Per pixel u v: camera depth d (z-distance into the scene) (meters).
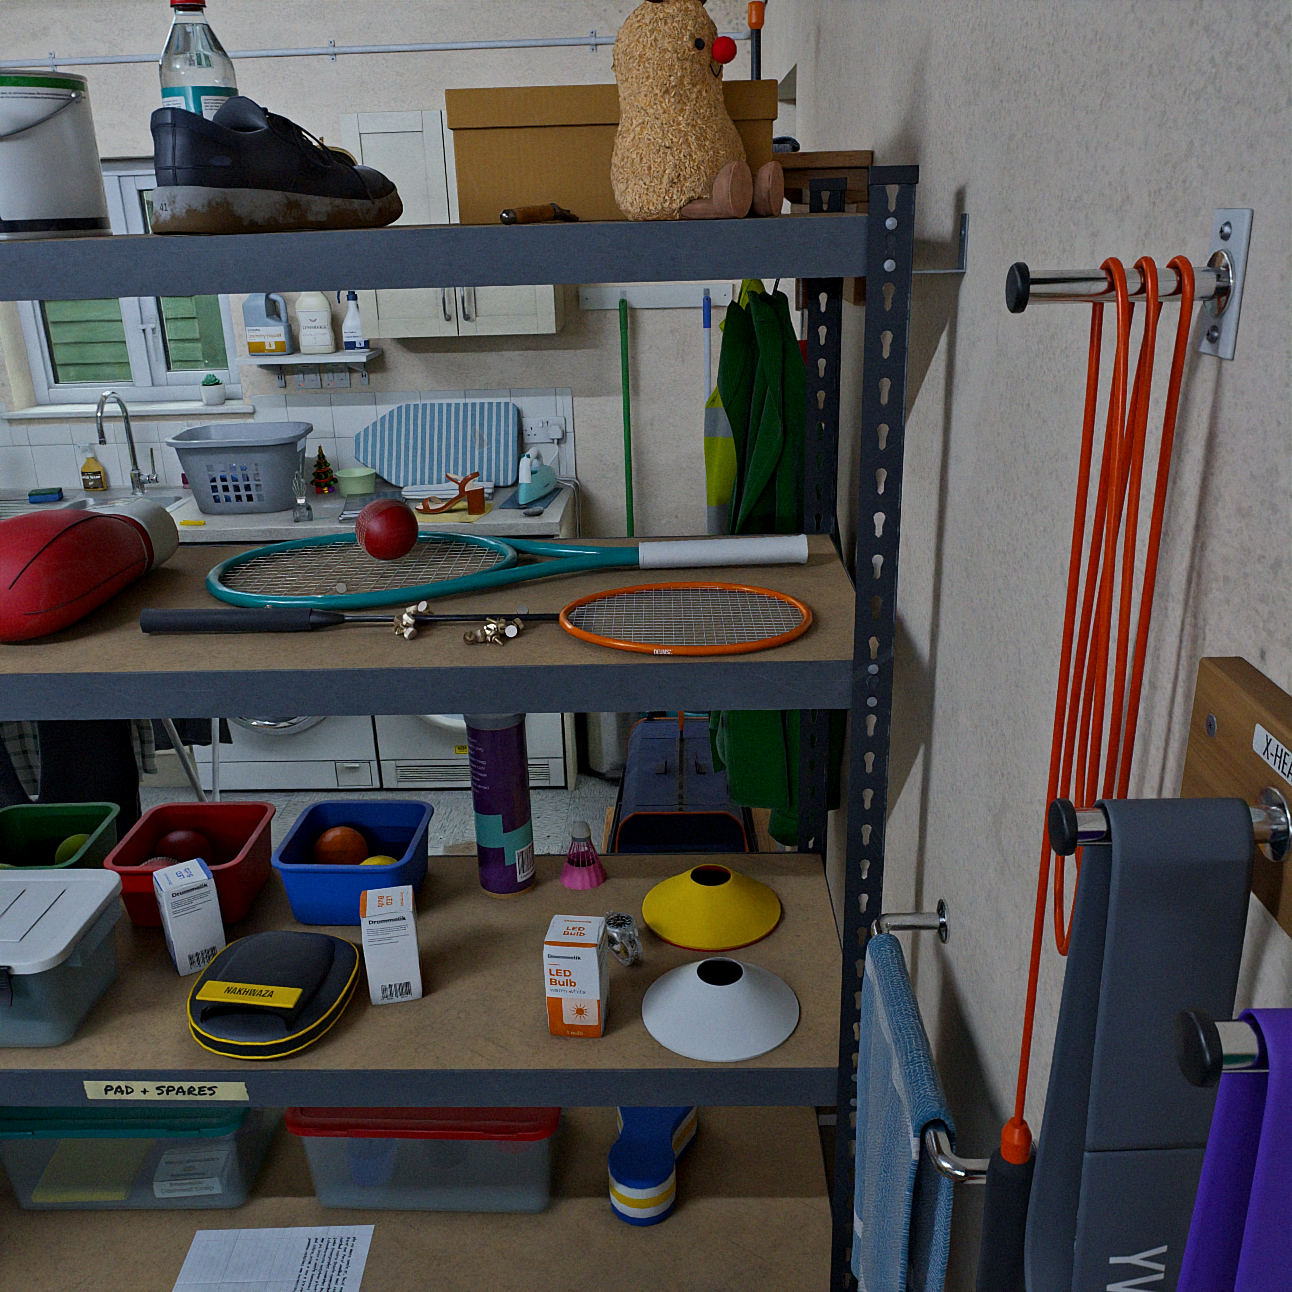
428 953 1.434
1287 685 0.452
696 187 0.979
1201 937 0.425
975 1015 0.960
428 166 3.434
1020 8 0.784
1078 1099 0.497
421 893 1.562
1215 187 0.504
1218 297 0.491
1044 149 0.739
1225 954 0.427
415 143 3.420
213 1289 1.476
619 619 1.191
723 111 0.997
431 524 3.489
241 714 1.098
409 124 3.396
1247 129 0.474
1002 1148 0.662
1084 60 0.663
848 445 1.642
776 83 1.082
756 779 1.699
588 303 3.840
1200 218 0.519
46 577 1.138
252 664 1.100
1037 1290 0.531
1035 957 0.617
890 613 1.044
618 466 4.041
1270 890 0.431
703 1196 1.597
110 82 3.662
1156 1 0.561
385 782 3.839
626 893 1.548
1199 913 0.422
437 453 3.932
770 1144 1.683
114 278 0.965
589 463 4.040
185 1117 1.540
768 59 2.927
